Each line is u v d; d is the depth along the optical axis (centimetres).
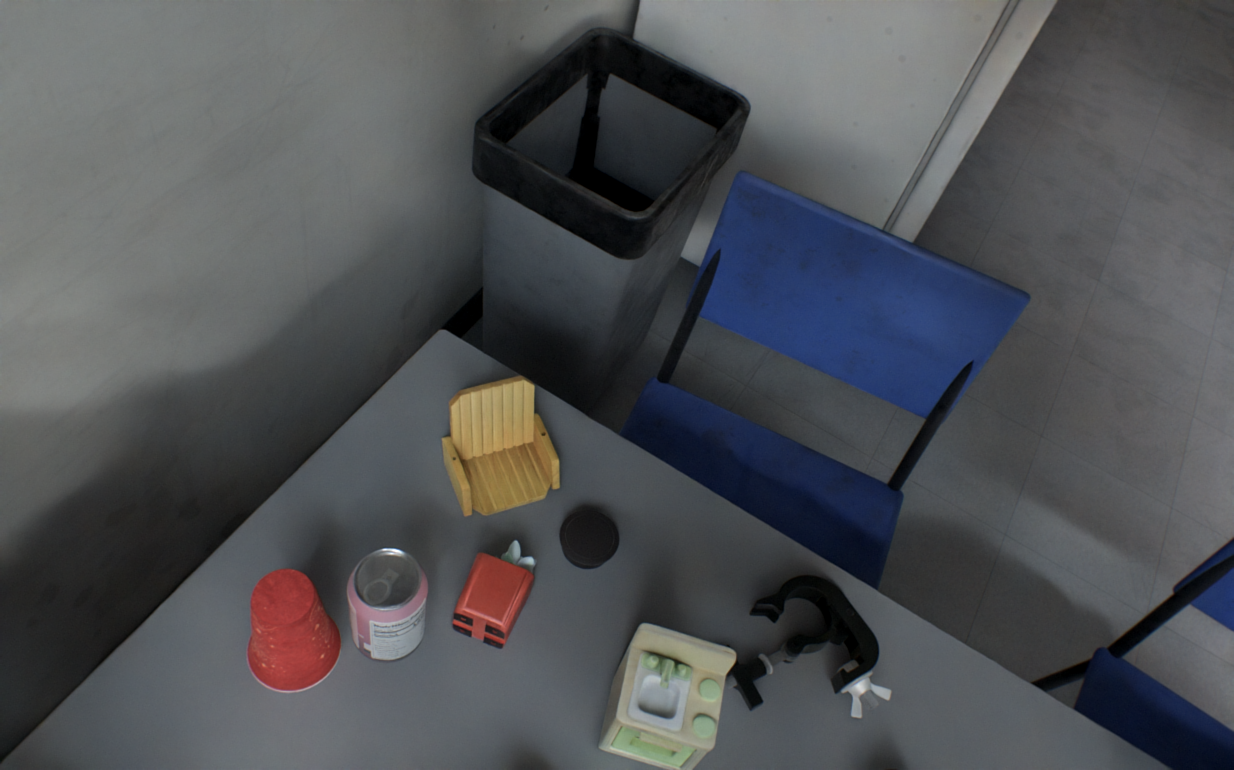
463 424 96.0
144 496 130.3
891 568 188.3
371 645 82.0
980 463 207.9
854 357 133.4
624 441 104.8
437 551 93.4
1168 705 128.9
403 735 82.7
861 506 139.5
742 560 98.6
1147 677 131.0
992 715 93.3
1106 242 261.3
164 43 92.8
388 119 135.0
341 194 134.4
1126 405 225.9
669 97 172.4
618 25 191.2
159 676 82.1
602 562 93.4
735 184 124.5
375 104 130.2
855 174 185.9
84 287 100.3
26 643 124.1
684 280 225.1
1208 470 218.2
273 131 114.2
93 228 97.2
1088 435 218.2
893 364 131.7
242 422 143.0
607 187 192.9
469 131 158.5
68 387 106.1
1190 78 321.8
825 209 122.2
